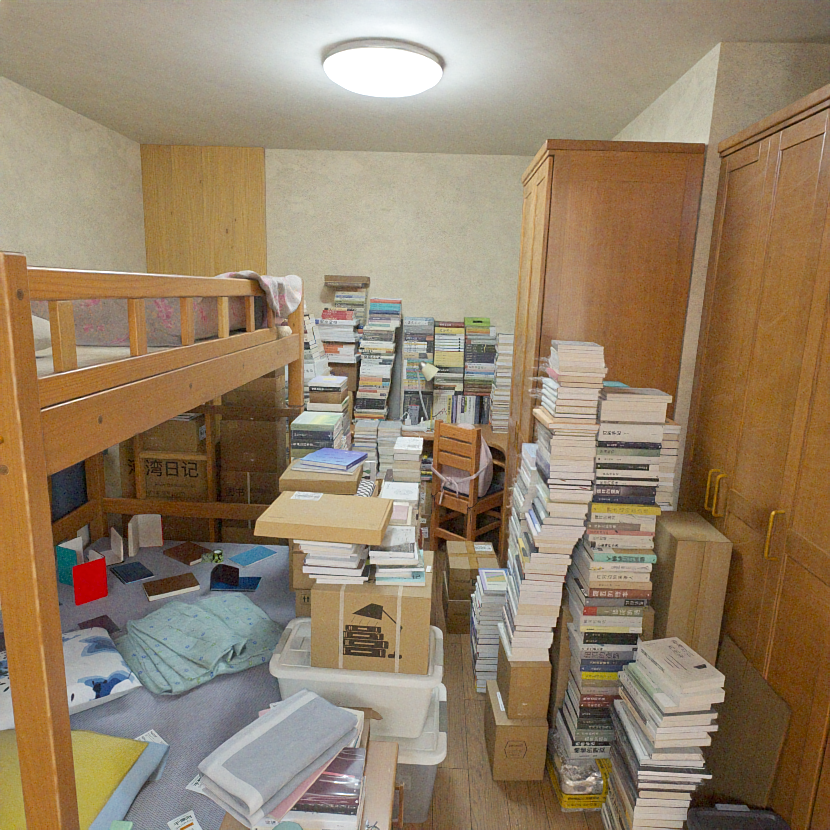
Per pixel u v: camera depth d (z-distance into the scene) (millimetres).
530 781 2155
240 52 2504
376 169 4246
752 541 1981
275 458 3311
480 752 2282
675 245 2395
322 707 1483
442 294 4401
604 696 2057
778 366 1871
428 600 1825
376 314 4122
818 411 1666
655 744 1717
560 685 2241
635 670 1881
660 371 2496
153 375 1507
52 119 3283
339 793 1317
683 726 1719
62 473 3067
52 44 2488
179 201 4292
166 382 1557
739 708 1964
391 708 1901
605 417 1973
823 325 1652
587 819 2006
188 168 4245
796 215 1808
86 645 2053
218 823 1546
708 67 2336
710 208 2356
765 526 1893
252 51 2489
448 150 4112
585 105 3042
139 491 3285
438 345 4335
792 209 1830
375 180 4260
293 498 2104
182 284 1630
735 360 2127
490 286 4376
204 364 1806
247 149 4204
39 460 1054
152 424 1490
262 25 2237
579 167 2349
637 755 1770
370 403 4225
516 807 2043
